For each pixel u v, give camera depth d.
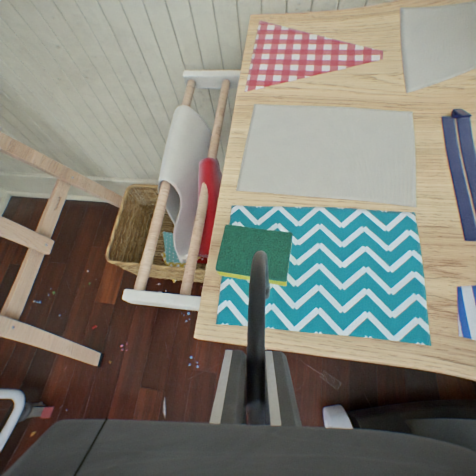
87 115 0.875
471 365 0.299
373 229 0.362
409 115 0.420
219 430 0.069
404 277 0.336
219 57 0.653
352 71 0.464
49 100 0.840
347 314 0.328
